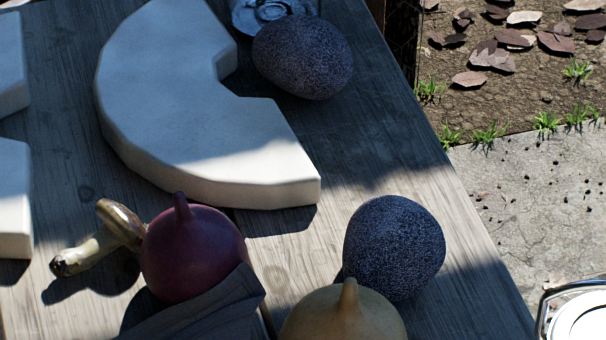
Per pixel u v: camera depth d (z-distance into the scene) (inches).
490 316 31.18
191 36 36.99
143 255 30.49
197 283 29.94
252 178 32.98
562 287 19.38
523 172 81.18
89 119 35.99
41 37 38.53
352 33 38.75
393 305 31.41
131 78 35.68
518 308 31.36
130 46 36.66
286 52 35.64
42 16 39.25
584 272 75.41
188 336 30.11
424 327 30.94
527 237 77.33
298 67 35.47
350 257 30.68
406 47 83.74
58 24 38.97
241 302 30.33
